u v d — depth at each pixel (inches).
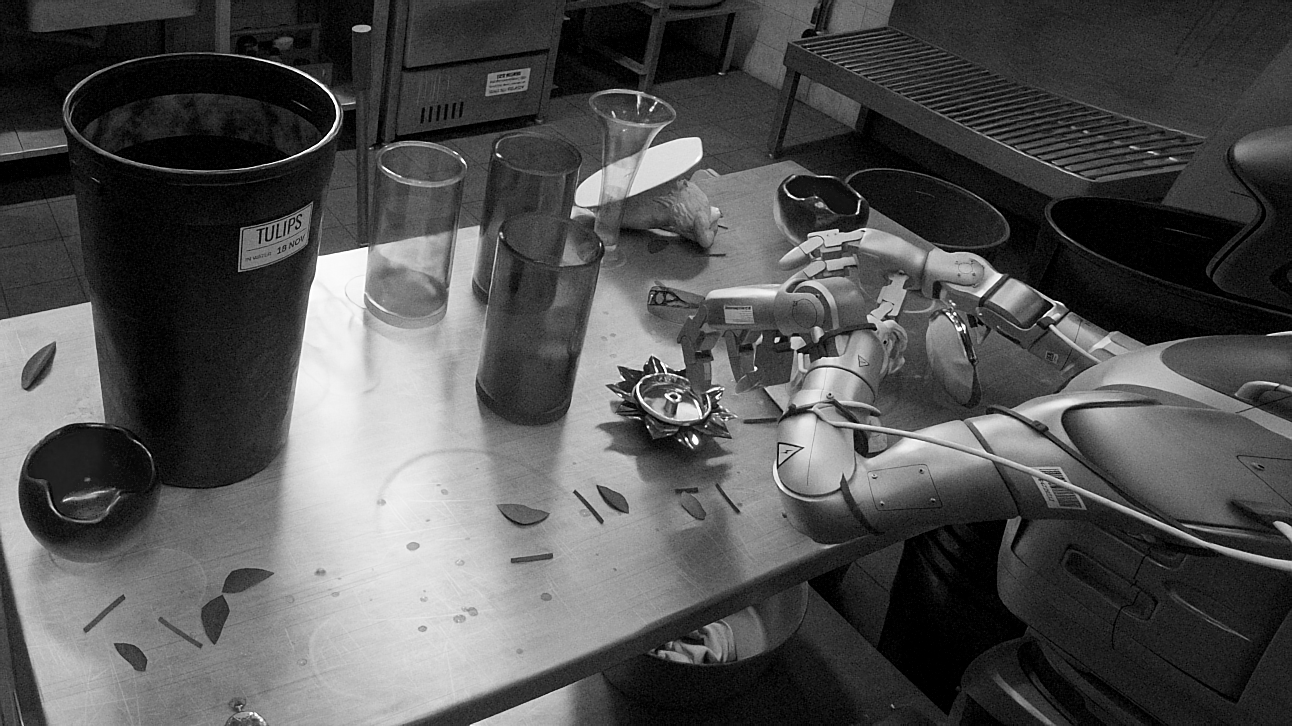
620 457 38.89
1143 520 25.45
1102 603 30.14
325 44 150.41
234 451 36.75
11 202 120.25
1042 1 113.69
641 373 42.10
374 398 41.97
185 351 34.23
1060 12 112.12
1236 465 26.02
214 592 33.20
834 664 56.97
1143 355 29.37
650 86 146.39
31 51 137.23
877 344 32.58
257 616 32.35
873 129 138.30
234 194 31.16
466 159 131.98
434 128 134.72
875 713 54.71
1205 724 30.34
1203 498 25.69
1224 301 44.04
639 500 36.81
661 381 41.62
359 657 30.93
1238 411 27.17
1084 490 25.73
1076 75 111.45
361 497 37.08
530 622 32.01
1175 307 45.01
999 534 52.57
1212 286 51.11
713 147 136.06
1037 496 26.53
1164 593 29.07
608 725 53.65
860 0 138.07
